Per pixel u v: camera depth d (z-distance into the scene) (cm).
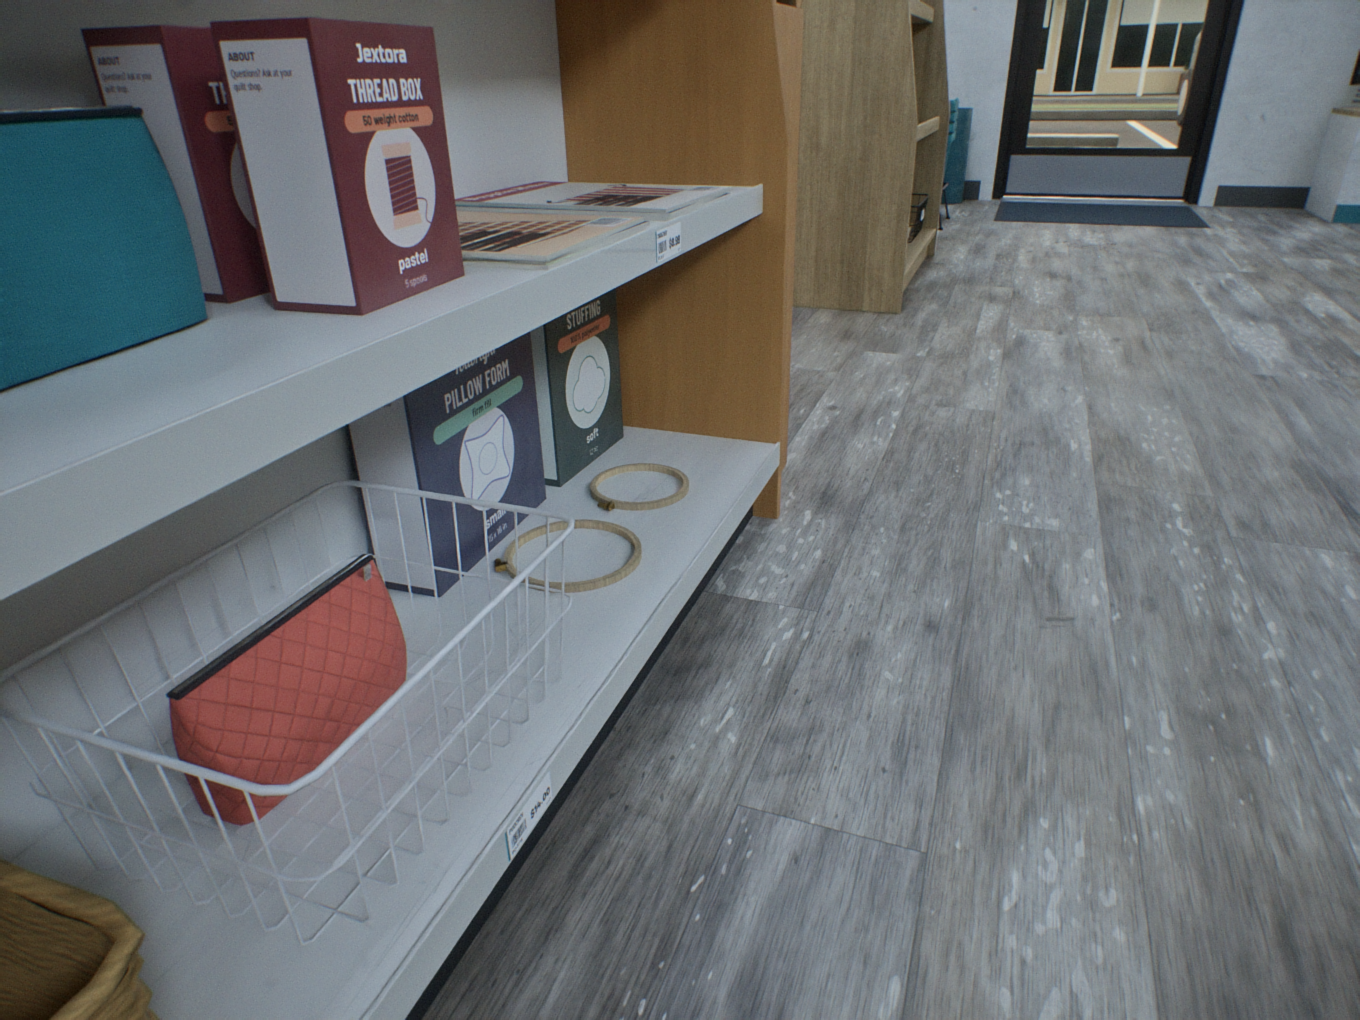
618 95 119.9
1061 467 155.8
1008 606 115.8
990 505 142.7
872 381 200.8
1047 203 457.3
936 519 138.6
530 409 110.0
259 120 53.1
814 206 252.0
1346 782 86.5
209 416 40.1
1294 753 90.2
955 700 98.7
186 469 39.3
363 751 73.9
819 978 68.7
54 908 43.1
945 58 306.7
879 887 76.3
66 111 47.8
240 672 65.1
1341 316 245.2
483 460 100.7
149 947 57.5
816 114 241.5
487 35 104.5
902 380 201.1
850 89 236.0
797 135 133.9
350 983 54.9
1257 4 401.9
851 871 77.9
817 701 99.0
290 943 57.5
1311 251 330.6
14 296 43.3
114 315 49.1
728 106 115.5
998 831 81.7
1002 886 76.2
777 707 98.2
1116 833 81.2
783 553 129.6
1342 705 96.8
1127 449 162.6
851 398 190.6
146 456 37.3
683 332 131.4
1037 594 118.3
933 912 73.9
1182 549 128.7
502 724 76.7
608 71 119.0
